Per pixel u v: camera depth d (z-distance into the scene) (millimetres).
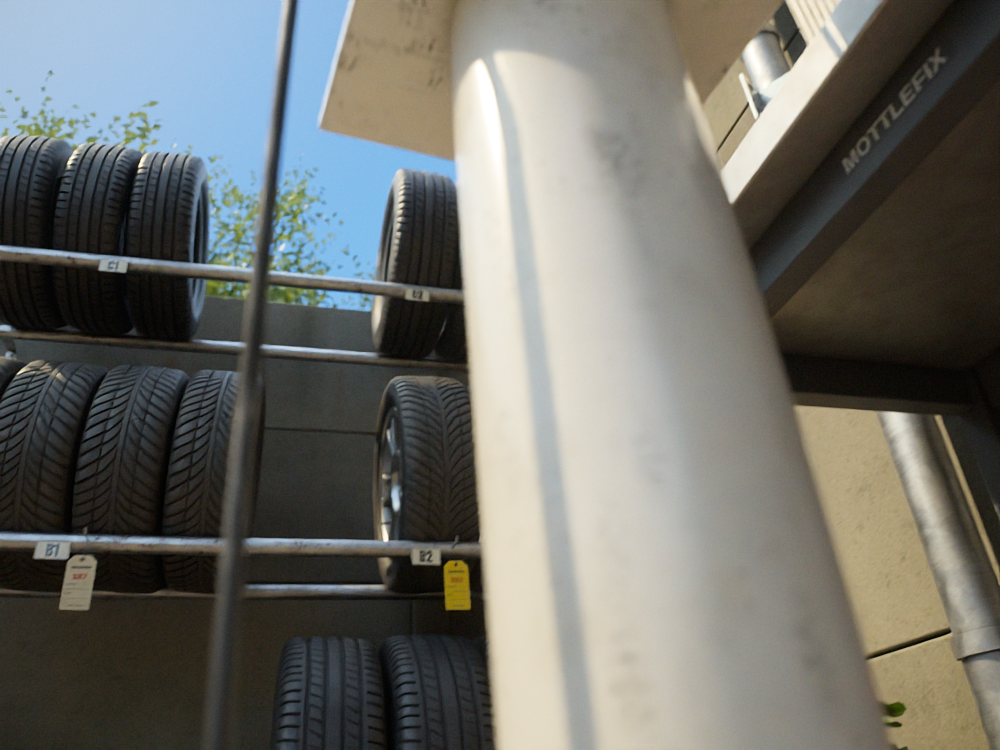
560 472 242
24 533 1665
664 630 208
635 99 315
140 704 2128
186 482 1776
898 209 644
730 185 628
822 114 546
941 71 475
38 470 1683
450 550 1920
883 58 506
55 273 2090
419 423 1979
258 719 2195
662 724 197
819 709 200
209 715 204
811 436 1332
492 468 271
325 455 2673
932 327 818
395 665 1728
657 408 241
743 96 1611
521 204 301
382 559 2256
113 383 1847
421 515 1919
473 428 2018
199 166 2281
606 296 264
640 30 345
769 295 652
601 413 244
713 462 232
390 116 473
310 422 2721
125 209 2147
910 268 720
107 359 2626
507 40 349
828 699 203
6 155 2066
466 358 2621
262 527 2484
